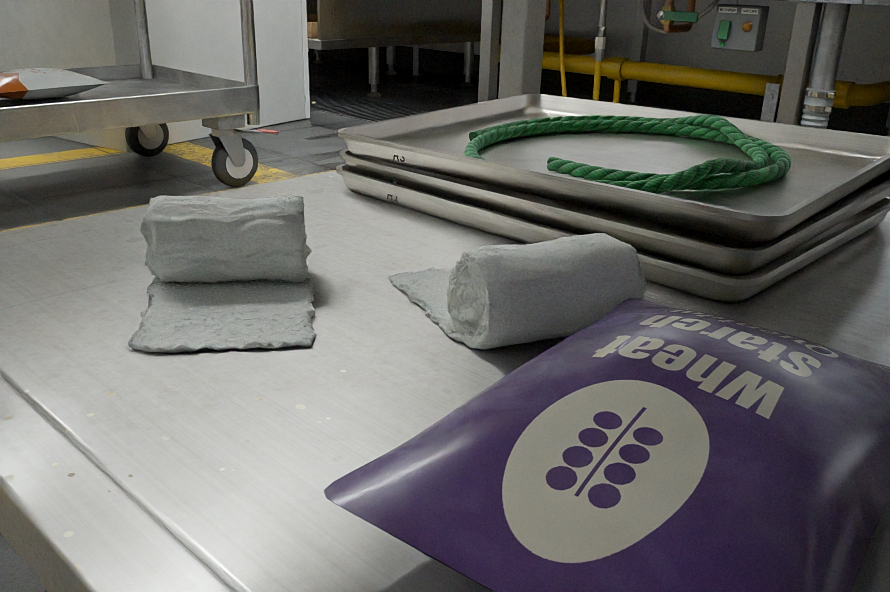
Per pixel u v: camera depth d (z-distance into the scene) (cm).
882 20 229.7
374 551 29.0
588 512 24.4
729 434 26.7
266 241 50.4
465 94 295.1
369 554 28.8
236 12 206.4
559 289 43.4
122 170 172.6
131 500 31.4
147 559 28.3
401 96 285.8
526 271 42.9
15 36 198.7
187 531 29.7
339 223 66.1
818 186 62.2
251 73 153.8
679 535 23.2
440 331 46.8
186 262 50.1
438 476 26.9
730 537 23.1
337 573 27.8
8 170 169.7
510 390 30.3
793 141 75.1
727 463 25.5
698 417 27.5
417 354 43.9
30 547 31.2
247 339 44.2
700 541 23.0
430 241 62.4
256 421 37.0
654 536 23.3
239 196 72.9
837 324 49.5
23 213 141.4
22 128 126.9
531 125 79.6
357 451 34.9
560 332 44.9
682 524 23.5
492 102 88.3
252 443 35.3
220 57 205.3
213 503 31.3
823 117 164.7
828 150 73.0
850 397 30.5
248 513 30.8
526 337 44.2
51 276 53.2
